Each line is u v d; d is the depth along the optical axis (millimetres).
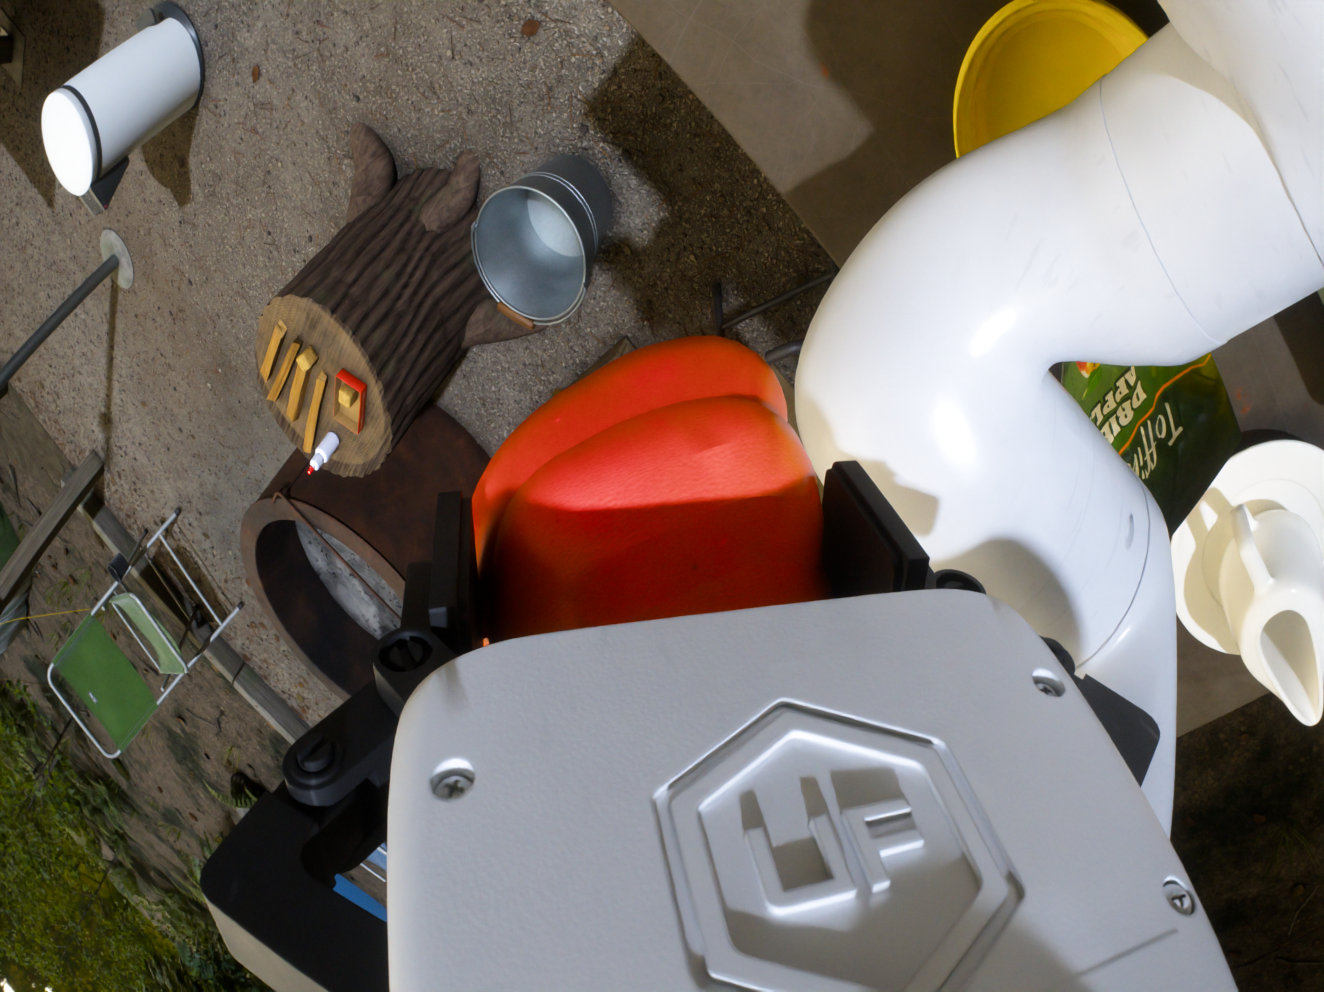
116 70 1439
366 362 1443
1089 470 241
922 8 376
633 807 84
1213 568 484
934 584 145
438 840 82
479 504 175
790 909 74
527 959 70
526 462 169
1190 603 502
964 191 231
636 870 78
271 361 1517
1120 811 83
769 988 67
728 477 155
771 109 451
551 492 155
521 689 99
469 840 82
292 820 108
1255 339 388
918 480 238
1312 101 119
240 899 96
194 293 2254
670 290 1672
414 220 1603
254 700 3836
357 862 120
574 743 92
